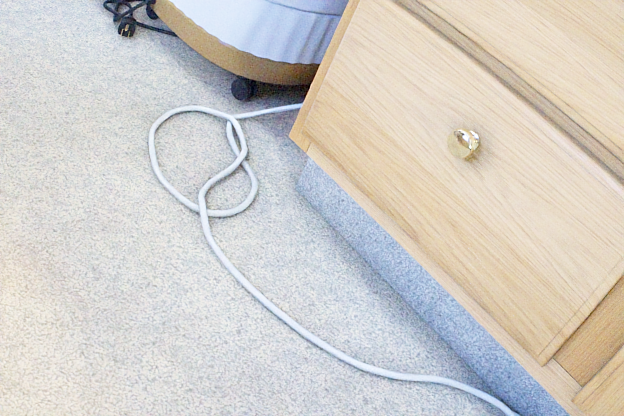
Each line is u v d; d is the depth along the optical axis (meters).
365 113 0.763
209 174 0.936
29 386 0.588
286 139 1.079
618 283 0.618
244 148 0.989
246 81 1.098
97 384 0.622
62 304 0.675
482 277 0.706
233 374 0.698
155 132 0.961
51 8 1.121
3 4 1.073
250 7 0.992
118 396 0.622
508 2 0.612
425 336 0.857
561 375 0.683
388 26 0.714
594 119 0.582
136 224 0.808
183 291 0.758
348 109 0.779
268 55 1.045
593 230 0.607
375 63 0.737
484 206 0.685
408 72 0.711
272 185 0.973
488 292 0.704
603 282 0.613
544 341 0.669
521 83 0.644
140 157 0.906
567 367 0.676
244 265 0.829
